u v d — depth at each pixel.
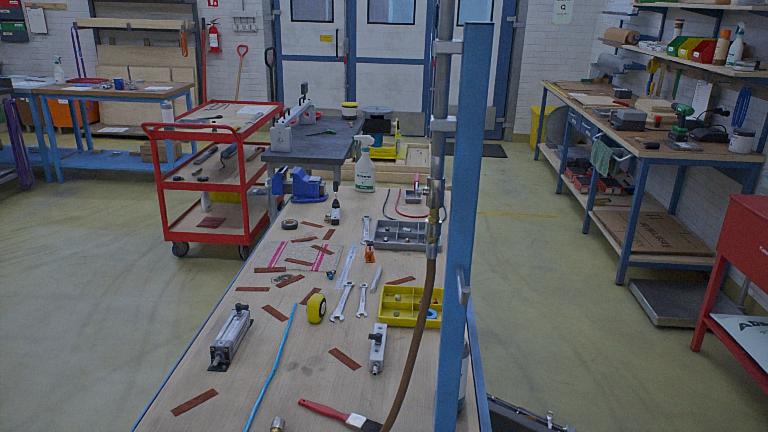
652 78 4.644
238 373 1.244
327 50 6.630
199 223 3.709
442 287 1.636
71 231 4.028
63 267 3.507
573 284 3.460
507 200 4.871
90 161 5.066
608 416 2.367
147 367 2.599
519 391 2.504
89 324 2.920
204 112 3.911
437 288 1.571
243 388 1.198
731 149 3.134
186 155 5.326
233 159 3.968
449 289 0.879
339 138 3.618
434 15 6.379
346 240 1.932
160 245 3.843
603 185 4.475
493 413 1.930
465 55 0.738
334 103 6.871
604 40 5.212
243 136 3.303
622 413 2.386
